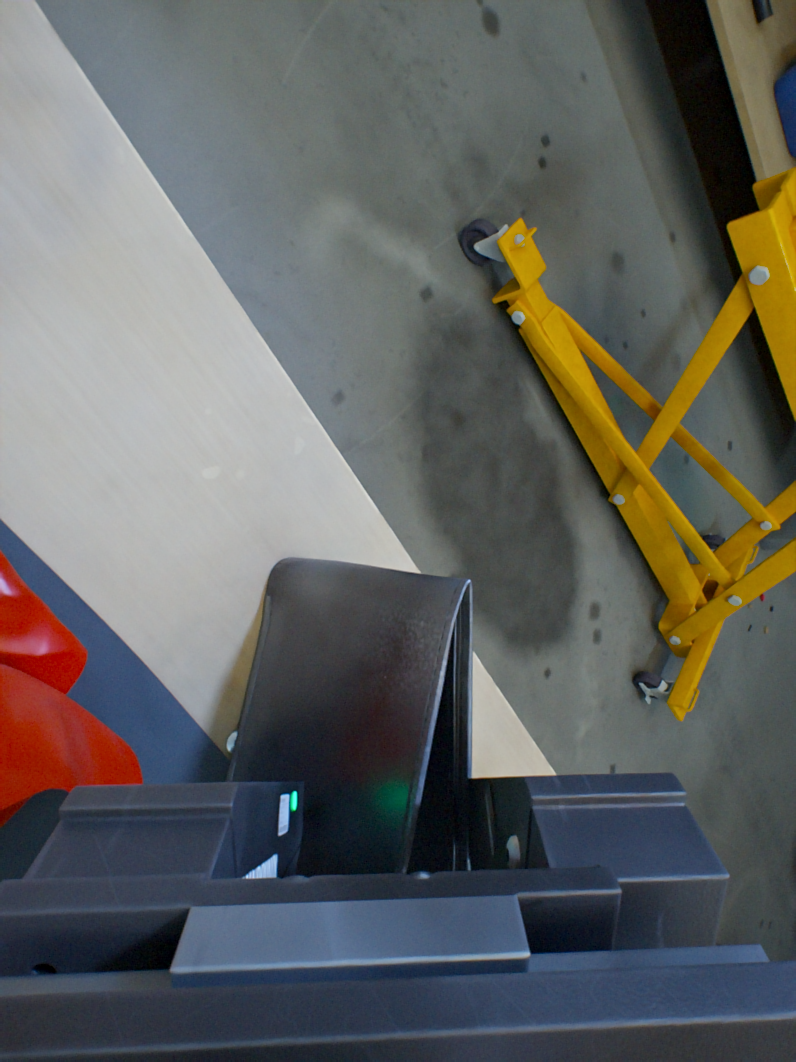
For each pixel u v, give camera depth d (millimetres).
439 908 79
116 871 87
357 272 932
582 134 1285
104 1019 65
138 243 203
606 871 85
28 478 184
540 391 1198
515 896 81
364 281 940
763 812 1829
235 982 71
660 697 1363
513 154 1151
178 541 211
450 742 178
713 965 72
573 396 1109
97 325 196
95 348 195
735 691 1717
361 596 197
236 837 100
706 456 1207
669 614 1406
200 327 216
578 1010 67
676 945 92
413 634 178
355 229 930
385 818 166
